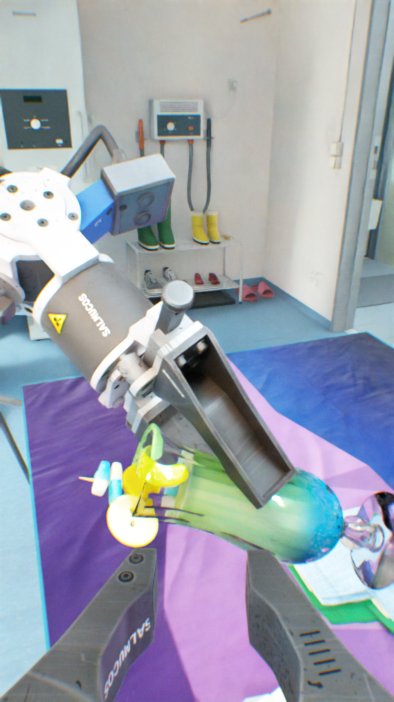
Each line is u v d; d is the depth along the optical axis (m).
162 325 0.223
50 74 2.557
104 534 0.701
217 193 3.768
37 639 1.414
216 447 0.237
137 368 0.240
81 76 2.605
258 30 3.384
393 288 4.110
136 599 0.172
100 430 0.925
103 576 0.639
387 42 2.624
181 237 3.821
